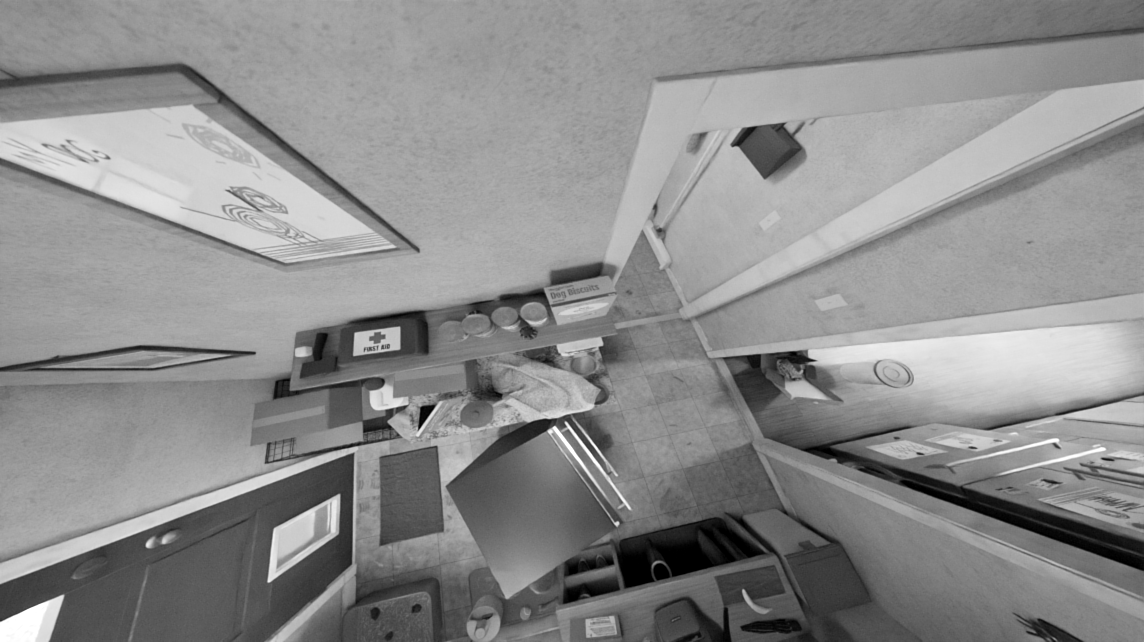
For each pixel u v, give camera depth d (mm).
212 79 199
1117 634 661
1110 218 530
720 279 1774
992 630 901
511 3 188
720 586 1297
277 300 574
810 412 2031
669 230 2247
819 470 1409
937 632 1076
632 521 1760
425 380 1120
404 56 206
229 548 1167
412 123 258
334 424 1266
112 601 872
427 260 521
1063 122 513
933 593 1048
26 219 284
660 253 2382
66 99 186
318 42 190
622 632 1235
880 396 2080
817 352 2214
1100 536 904
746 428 1985
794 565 1343
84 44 171
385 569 1658
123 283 421
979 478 1252
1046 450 1366
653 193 421
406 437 1400
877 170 849
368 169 299
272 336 801
